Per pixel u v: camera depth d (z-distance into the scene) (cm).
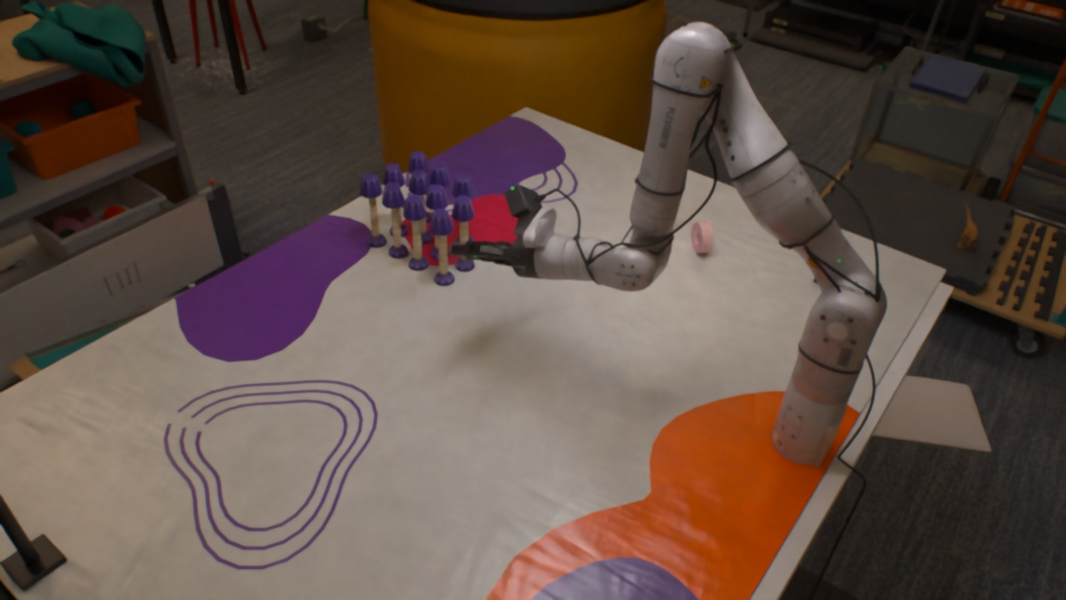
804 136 382.9
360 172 338.5
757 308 158.9
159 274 263.0
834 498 124.1
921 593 196.3
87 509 115.9
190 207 262.5
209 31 449.4
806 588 194.9
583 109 234.7
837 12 521.9
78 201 276.9
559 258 125.8
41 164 233.4
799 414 122.9
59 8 224.4
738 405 138.1
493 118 231.9
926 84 313.4
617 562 113.2
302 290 156.8
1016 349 266.2
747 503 122.1
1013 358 265.5
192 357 141.0
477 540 114.9
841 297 109.7
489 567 111.7
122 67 227.9
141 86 259.1
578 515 119.0
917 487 221.8
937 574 200.7
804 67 448.3
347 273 161.6
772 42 466.6
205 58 421.0
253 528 114.7
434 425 131.4
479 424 132.0
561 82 226.5
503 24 216.4
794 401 122.9
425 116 239.9
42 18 227.3
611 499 121.6
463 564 111.8
